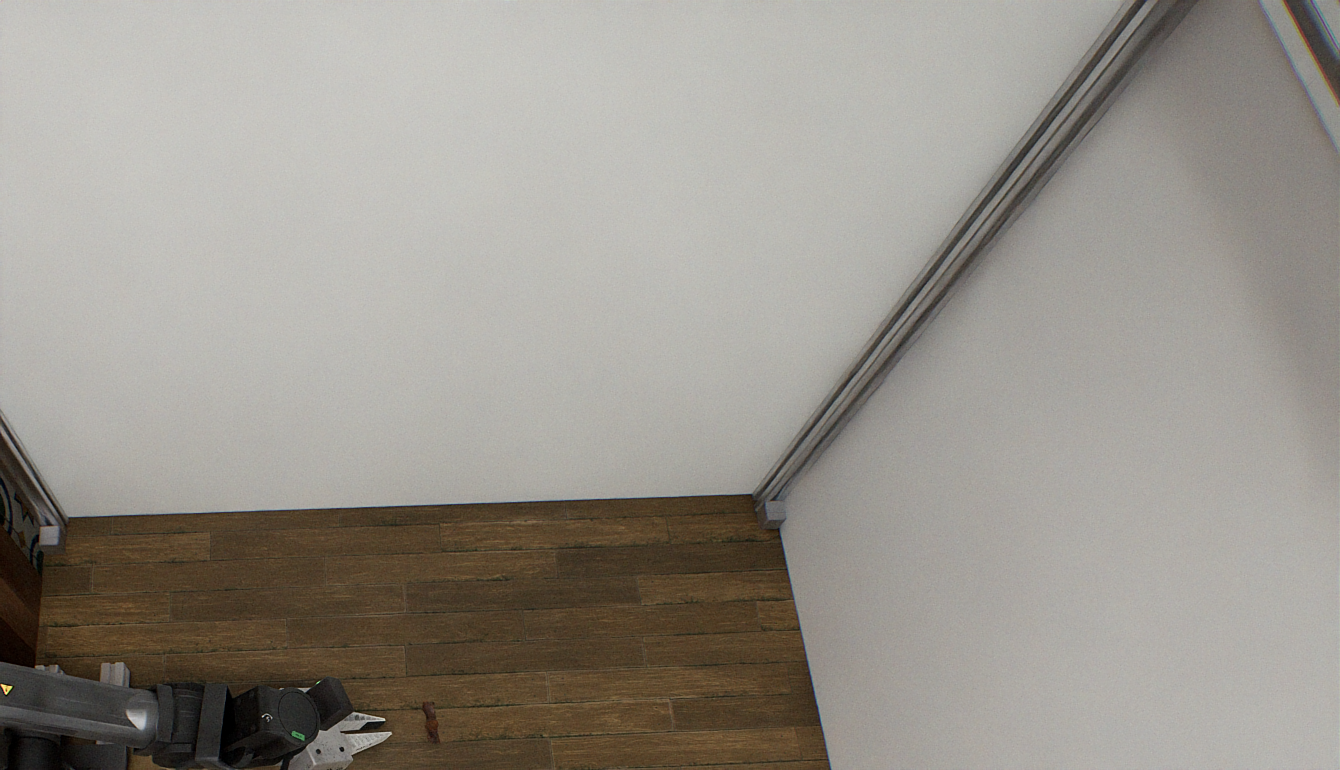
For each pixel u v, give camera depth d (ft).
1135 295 2.065
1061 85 2.145
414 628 3.663
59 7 1.882
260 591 3.713
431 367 3.009
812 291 2.753
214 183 2.301
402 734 3.516
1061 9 1.975
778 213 2.467
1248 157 1.797
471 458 3.530
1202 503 1.923
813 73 2.090
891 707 3.071
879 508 3.094
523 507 3.850
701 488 3.818
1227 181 1.841
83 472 3.507
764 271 2.667
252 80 2.049
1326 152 1.655
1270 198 1.757
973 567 2.638
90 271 2.556
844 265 2.658
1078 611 2.263
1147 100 2.014
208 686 2.569
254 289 2.647
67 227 2.410
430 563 3.760
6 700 2.168
